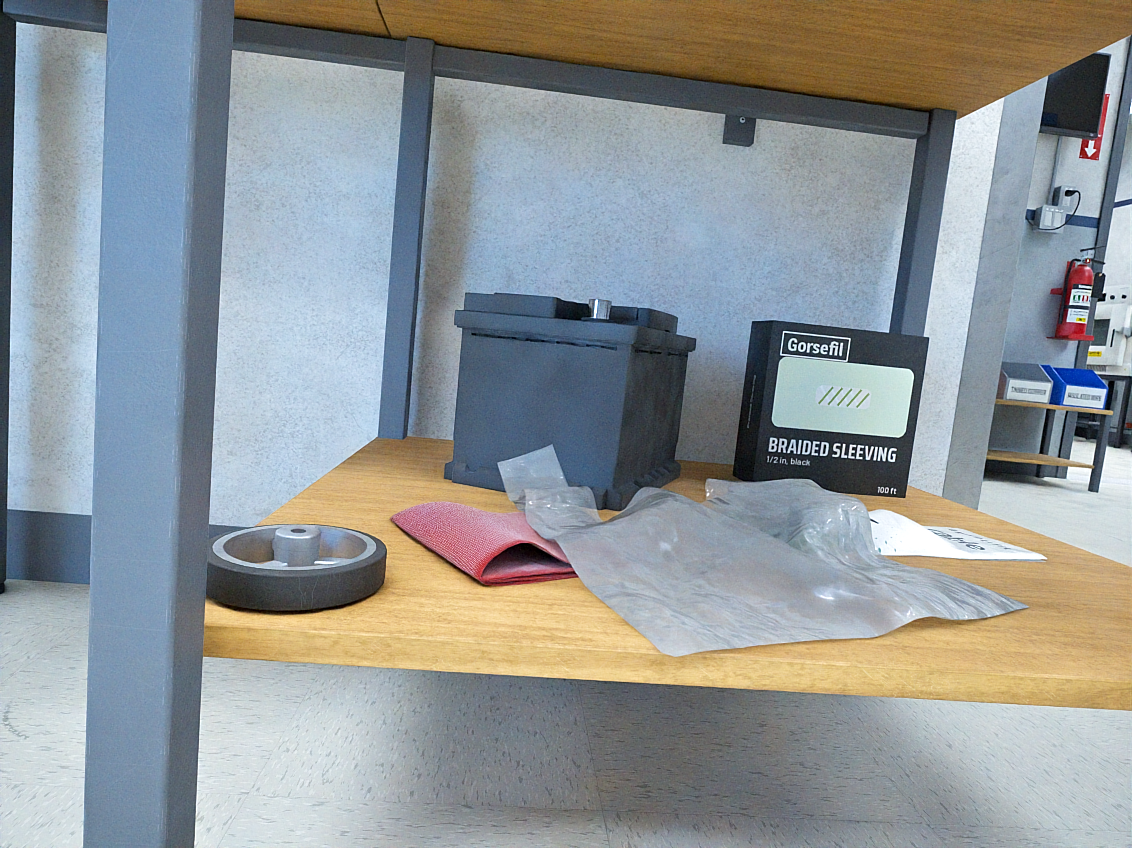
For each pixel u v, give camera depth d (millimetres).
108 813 307
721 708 840
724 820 636
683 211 1026
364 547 417
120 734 303
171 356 288
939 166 969
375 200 992
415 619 367
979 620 453
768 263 1044
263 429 1015
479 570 421
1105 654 415
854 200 1044
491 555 427
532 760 699
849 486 878
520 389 687
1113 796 736
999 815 684
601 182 1013
